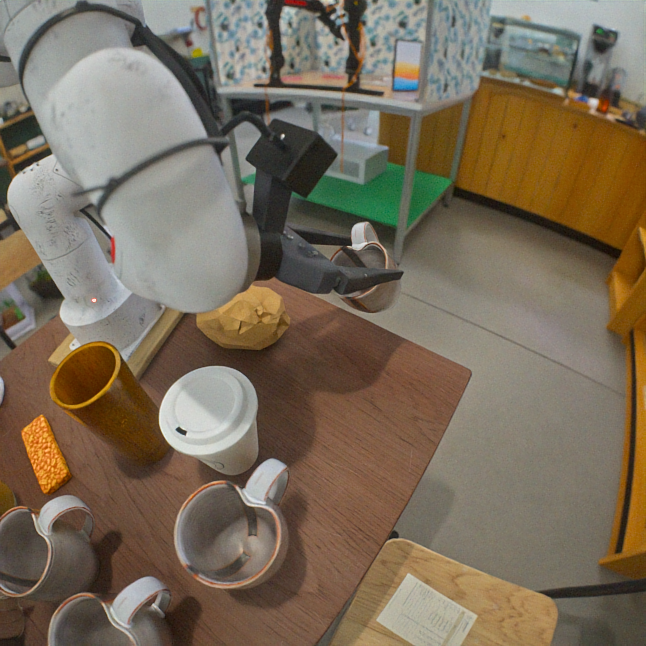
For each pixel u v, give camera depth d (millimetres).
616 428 1094
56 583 190
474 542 878
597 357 1354
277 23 1280
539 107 1676
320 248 1958
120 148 133
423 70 1083
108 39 137
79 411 249
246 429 277
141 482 342
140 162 137
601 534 827
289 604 261
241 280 209
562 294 1670
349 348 480
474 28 1277
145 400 324
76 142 126
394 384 436
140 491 334
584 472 990
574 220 1979
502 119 1872
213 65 1592
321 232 399
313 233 389
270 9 1212
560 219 2042
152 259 166
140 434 318
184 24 3375
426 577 485
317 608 259
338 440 383
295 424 398
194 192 165
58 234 325
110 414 273
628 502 791
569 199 1918
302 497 337
